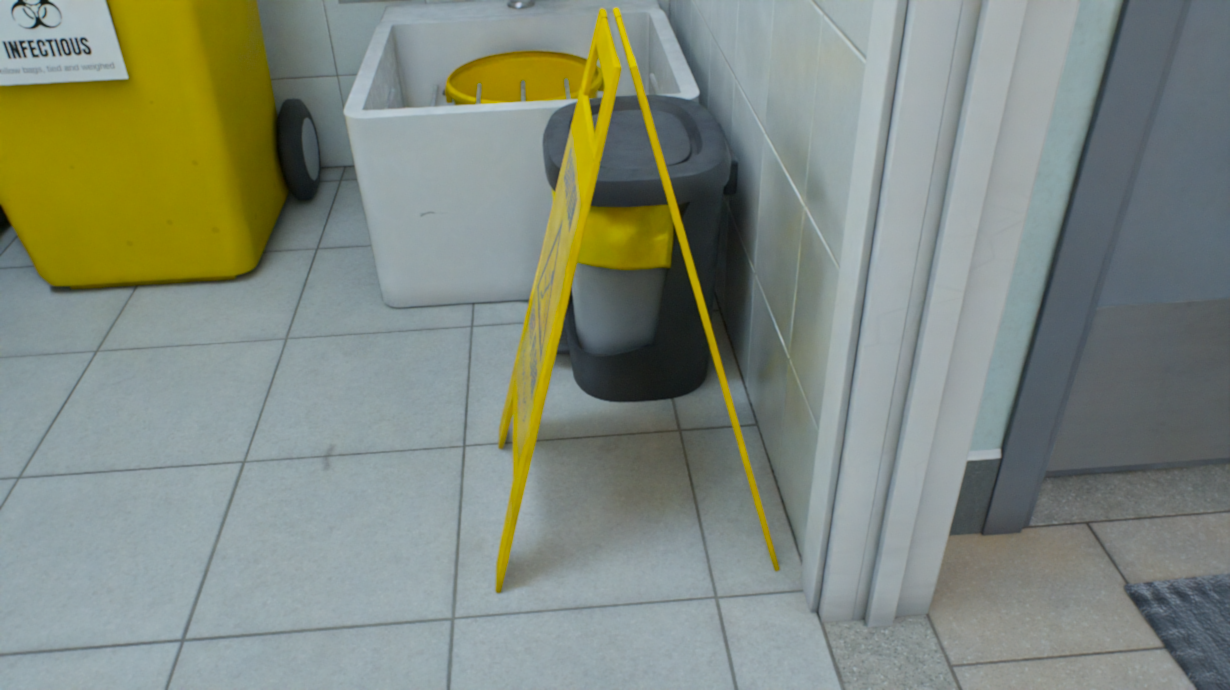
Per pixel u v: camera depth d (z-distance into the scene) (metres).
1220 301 1.104
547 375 0.985
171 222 1.620
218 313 1.638
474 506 1.241
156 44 1.432
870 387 0.889
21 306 1.674
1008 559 1.144
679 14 1.846
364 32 1.959
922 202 0.783
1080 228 0.936
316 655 1.058
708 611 1.093
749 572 1.139
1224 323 1.122
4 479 1.310
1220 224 1.045
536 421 1.011
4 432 1.391
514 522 1.073
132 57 1.442
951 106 0.738
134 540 1.208
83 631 1.094
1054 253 0.962
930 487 0.969
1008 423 1.087
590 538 1.190
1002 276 0.830
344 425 1.383
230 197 1.611
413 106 1.906
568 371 1.476
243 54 1.671
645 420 1.375
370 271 1.741
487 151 1.480
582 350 1.389
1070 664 1.023
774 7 1.104
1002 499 1.141
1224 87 0.954
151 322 1.621
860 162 0.806
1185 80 0.947
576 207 0.935
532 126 1.463
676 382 1.397
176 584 1.147
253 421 1.397
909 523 0.978
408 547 1.186
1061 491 1.235
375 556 1.175
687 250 0.929
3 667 1.056
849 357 0.885
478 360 1.505
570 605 1.106
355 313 1.627
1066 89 0.863
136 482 1.296
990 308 0.849
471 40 1.843
